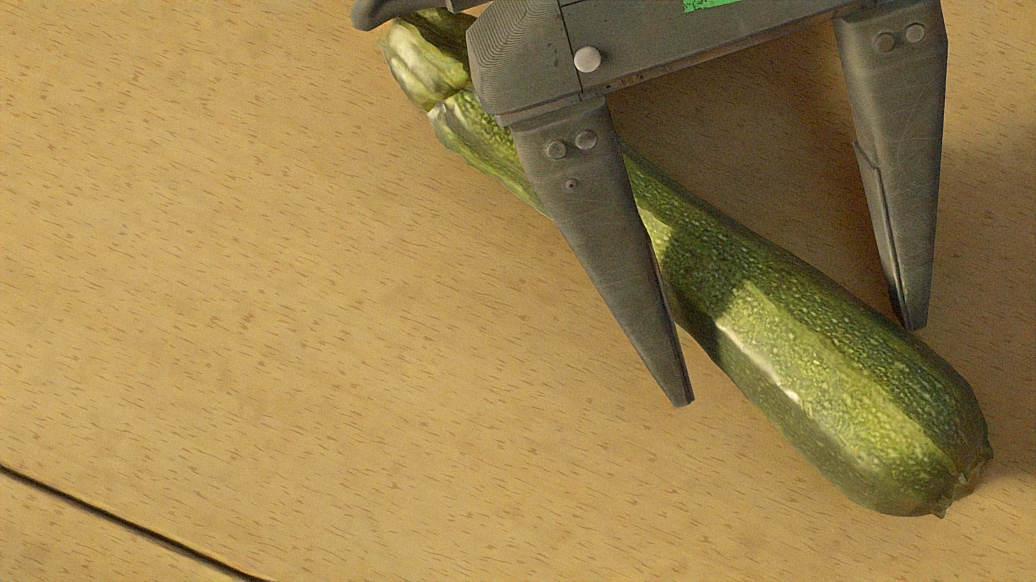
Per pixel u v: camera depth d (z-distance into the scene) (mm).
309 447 503
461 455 502
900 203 470
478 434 504
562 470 501
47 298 514
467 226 520
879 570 494
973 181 524
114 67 532
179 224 519
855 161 525
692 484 500
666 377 484
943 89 458
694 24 436
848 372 469
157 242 518
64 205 521
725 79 532
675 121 528
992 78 532
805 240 519
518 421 505
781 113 529
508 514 498
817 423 472
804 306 478
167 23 536
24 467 501
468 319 512
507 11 443
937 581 493
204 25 536
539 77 436
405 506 498
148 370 508
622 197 458
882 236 480
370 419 505
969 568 494
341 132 527
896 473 467
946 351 510
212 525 497
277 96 530
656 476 501
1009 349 511
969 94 531
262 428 504
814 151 526
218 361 509
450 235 519
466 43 496
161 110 529
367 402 506
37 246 518
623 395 507
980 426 474
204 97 530
